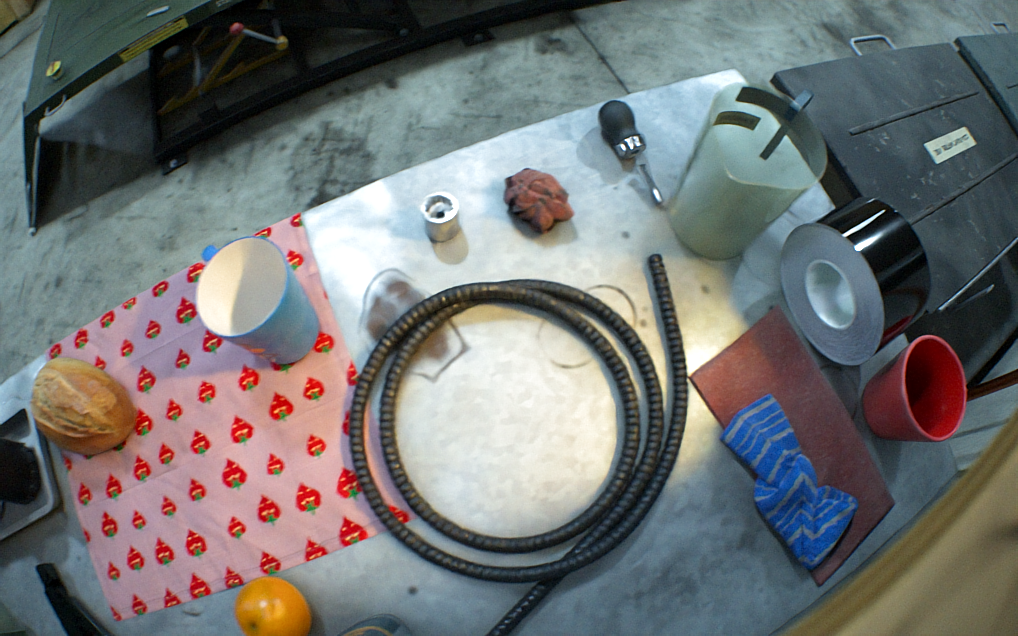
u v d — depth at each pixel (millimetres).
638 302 562
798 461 471
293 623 409
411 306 551
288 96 1665
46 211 1558
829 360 552
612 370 530
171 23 1141
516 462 513
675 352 534
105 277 1490
